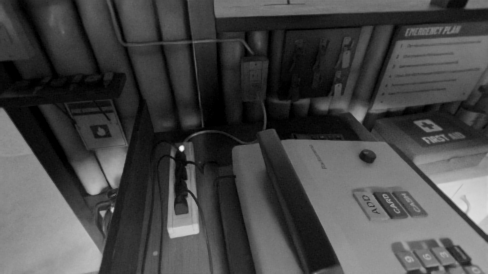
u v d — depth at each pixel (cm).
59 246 147.4
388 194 39.0
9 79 63.0
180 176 50.3
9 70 62.7
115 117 74.5
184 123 82.7
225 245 48.3
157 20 69.2
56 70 66.2
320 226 24.1
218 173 48.3
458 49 82.9
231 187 45.7
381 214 35.4
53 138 77.8
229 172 48.6
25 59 61.8
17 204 169.6
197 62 70.0
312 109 90.5
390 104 91.5
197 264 45.4
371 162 45.6
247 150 44.4
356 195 37.5
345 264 29.2
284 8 70.5
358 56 79.9
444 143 78.3
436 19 73.7
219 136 74.6
